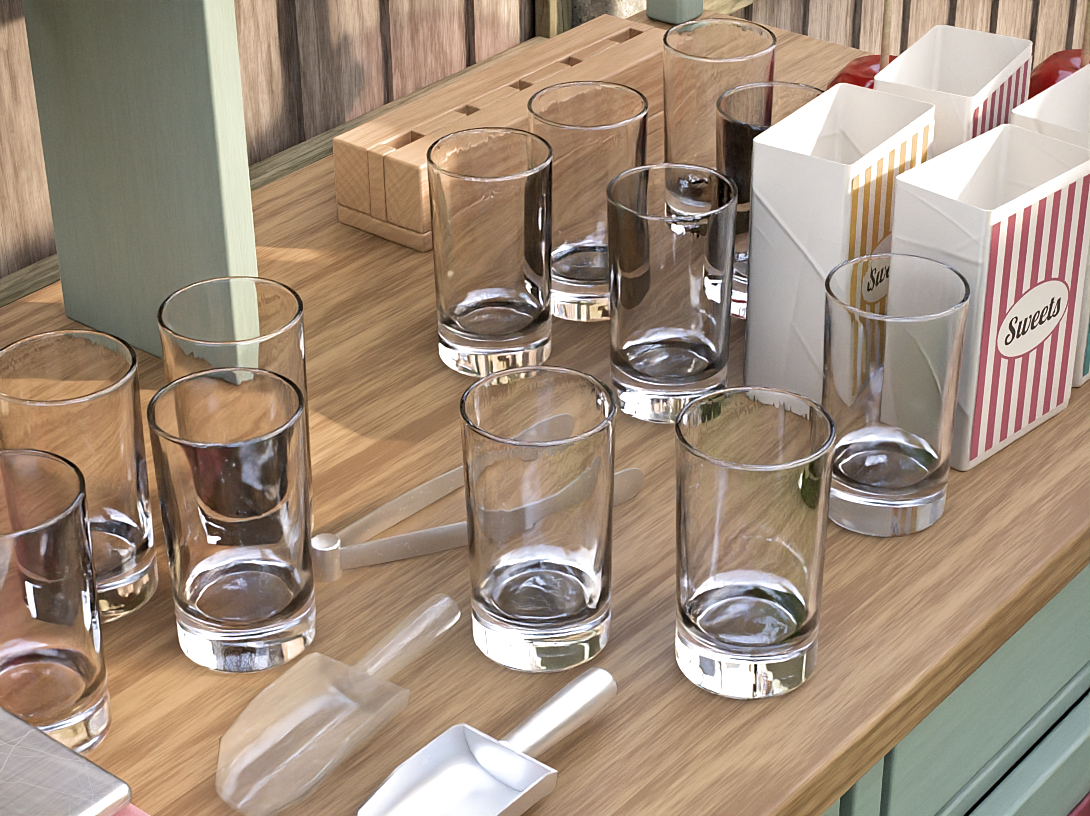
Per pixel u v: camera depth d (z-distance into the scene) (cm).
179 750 90.8
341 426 112.8
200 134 109.1
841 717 92.0
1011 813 108.8
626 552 102.7
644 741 90.9
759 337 113.1
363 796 88.2
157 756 90.5
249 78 163.6
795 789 88.2
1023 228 103.4
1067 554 103.1
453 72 182.0
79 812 77.0
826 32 225.6
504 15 184.4
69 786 78.2
